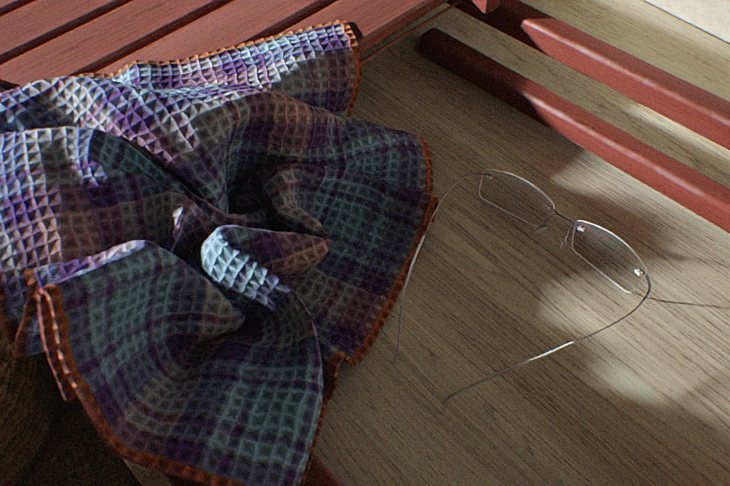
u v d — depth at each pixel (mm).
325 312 415
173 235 376
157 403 327
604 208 461
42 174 370
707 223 452
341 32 471
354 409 382
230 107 393
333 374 371
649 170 442
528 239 447
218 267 367
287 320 369
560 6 590
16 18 513
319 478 327
